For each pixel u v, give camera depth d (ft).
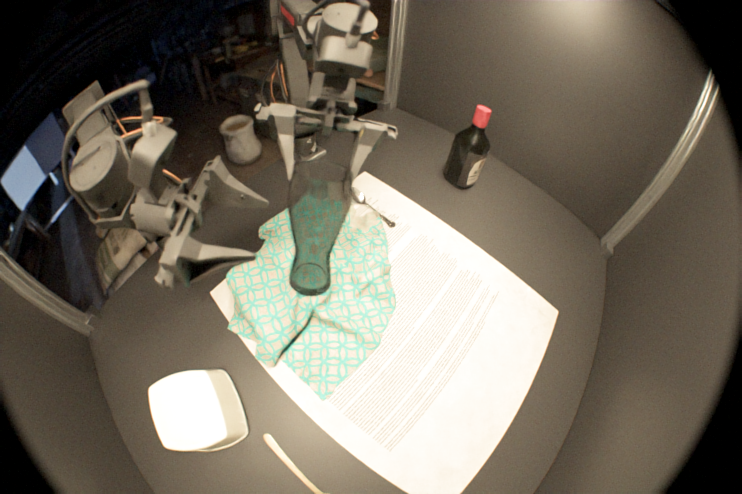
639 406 0.428
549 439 0.861
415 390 1.139
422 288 1.481
